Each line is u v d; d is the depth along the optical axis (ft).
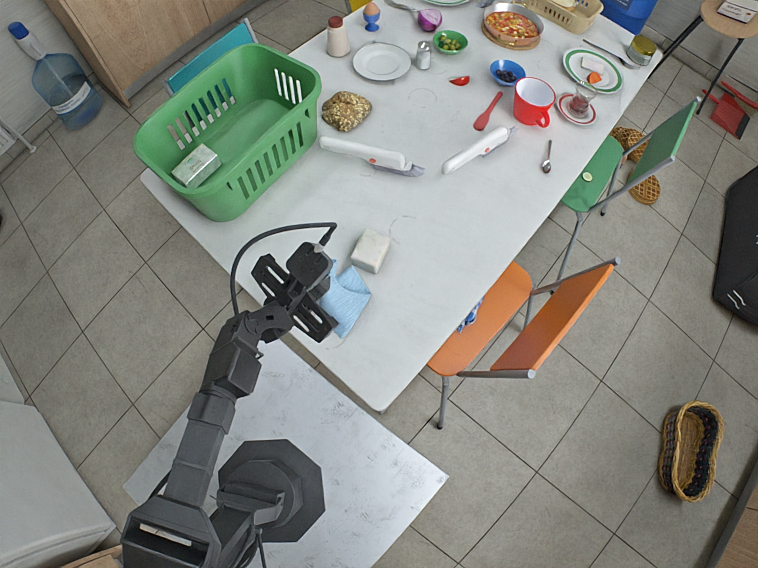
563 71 3.540
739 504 4.200
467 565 4.255
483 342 3.696
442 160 3.188
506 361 2.868
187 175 3.063
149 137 2.833
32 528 3.112
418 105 3.389
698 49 6.623
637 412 4.772
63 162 6.488
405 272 2.884
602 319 5.223
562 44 3.686
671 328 5.129
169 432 2.684
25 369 5.168
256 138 3.310
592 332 5.170
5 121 5.891
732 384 4.788
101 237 5.883
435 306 2.796
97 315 5.444
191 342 5.285
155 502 1.269
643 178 3.290
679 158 6.121
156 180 3.227
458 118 3.332
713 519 4.197
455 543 4.361
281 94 3.303
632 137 5.812
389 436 2.659
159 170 2.583
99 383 5.102
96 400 5.019
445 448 4.764
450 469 4.676
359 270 2.898
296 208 3.079
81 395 5.040
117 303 5.499
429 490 2.529
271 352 2.870
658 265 5.457
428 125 3.311
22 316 5.468
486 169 3.153
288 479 2.330
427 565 4.279
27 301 5.555
